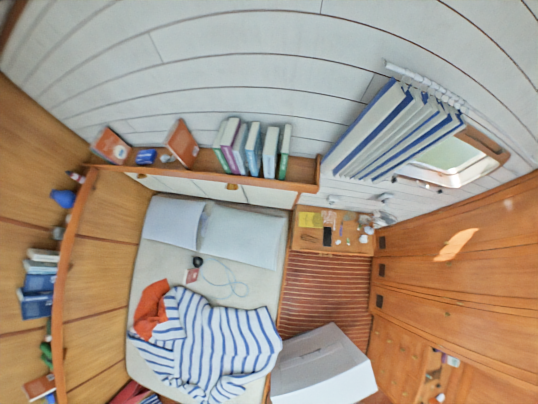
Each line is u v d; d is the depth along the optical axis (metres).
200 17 0.180
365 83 0.271
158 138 0.575
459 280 0.534
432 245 0.816
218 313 0.906
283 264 1.221
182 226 1.085
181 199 1.292
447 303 0.559
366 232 1.059
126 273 0.988
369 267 1.604
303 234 1.080
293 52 0.244
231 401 0.687
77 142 0.533
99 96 0.326
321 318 1.427
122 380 0.626
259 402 0.698
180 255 1.114
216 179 0.558
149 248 1.127
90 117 0.415
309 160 0.590
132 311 0.926
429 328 0.610
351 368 0.680
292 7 0.161
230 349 0.836
